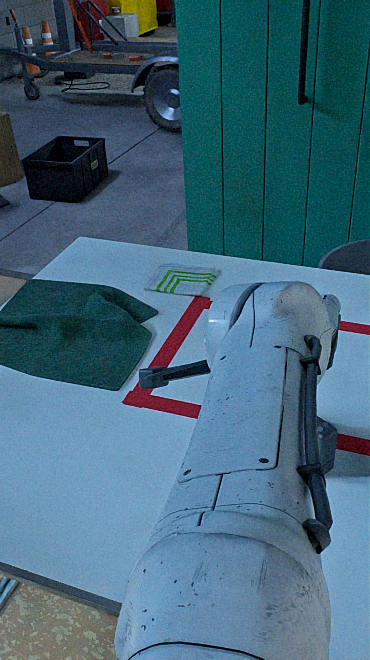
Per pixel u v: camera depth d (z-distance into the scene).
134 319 1.131
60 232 3.287
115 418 0.922
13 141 3.856
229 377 0.372
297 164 2.183
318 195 2.213
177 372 0.561
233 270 1.270
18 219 3.453
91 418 0.925
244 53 2.051
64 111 5.240
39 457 0.864
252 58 2.050
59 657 1.422
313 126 2.090
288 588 0.204
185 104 2.227
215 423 0.323
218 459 0.288
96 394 0.969
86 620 1.492
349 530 0.740
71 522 0.770
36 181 3.603
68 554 0.732
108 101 5.435
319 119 2.070
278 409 0.323
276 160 2.205
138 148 4.350
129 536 0.749
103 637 1.455
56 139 3.867
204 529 0.227
